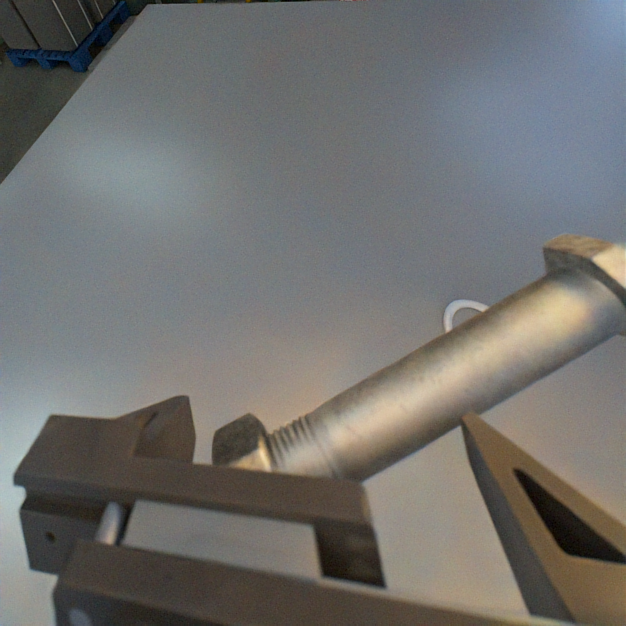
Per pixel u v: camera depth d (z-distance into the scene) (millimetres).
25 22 2452
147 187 595
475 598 254
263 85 699
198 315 434
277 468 112
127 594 68
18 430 399
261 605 63
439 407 111
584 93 508
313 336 389
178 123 686
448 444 308
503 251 398
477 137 504
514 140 486
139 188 598
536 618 60
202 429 358
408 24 716
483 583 257
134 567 71
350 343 376
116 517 84
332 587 63
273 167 558
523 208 424
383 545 280
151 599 66
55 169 684
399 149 522
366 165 518
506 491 90
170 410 124
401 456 110
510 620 61
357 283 414
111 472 90
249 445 115
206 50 839
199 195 557
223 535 75
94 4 2562
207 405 371
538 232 402
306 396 355
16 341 470
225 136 630
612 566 75
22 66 2752
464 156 489
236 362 390
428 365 118
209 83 748
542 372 112
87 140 720
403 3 769
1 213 640
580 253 122
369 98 606
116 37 2551
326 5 841
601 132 463
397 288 400
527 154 468
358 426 113
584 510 84
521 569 88
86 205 602
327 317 398
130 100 778
